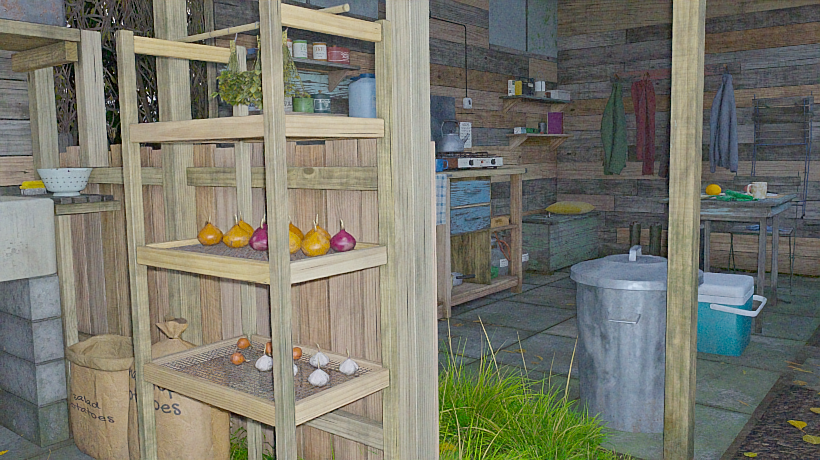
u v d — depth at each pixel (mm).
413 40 1567
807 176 5021
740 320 3240
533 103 5974
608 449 2276
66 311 2409
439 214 3863
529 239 5528
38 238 2300
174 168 2189
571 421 2329
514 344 3531
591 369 2486
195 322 2277
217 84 3421
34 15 2357
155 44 1715
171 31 2154
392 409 1667
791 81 5130
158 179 2320
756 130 5247
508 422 2270
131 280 1714
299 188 1894
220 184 2110
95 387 2180
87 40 2494
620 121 5820
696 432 2396
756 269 5397
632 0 5809
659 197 5814
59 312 2377
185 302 2243
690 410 2137
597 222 6123
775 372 3022
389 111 1602
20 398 2428
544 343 3540
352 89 4017
